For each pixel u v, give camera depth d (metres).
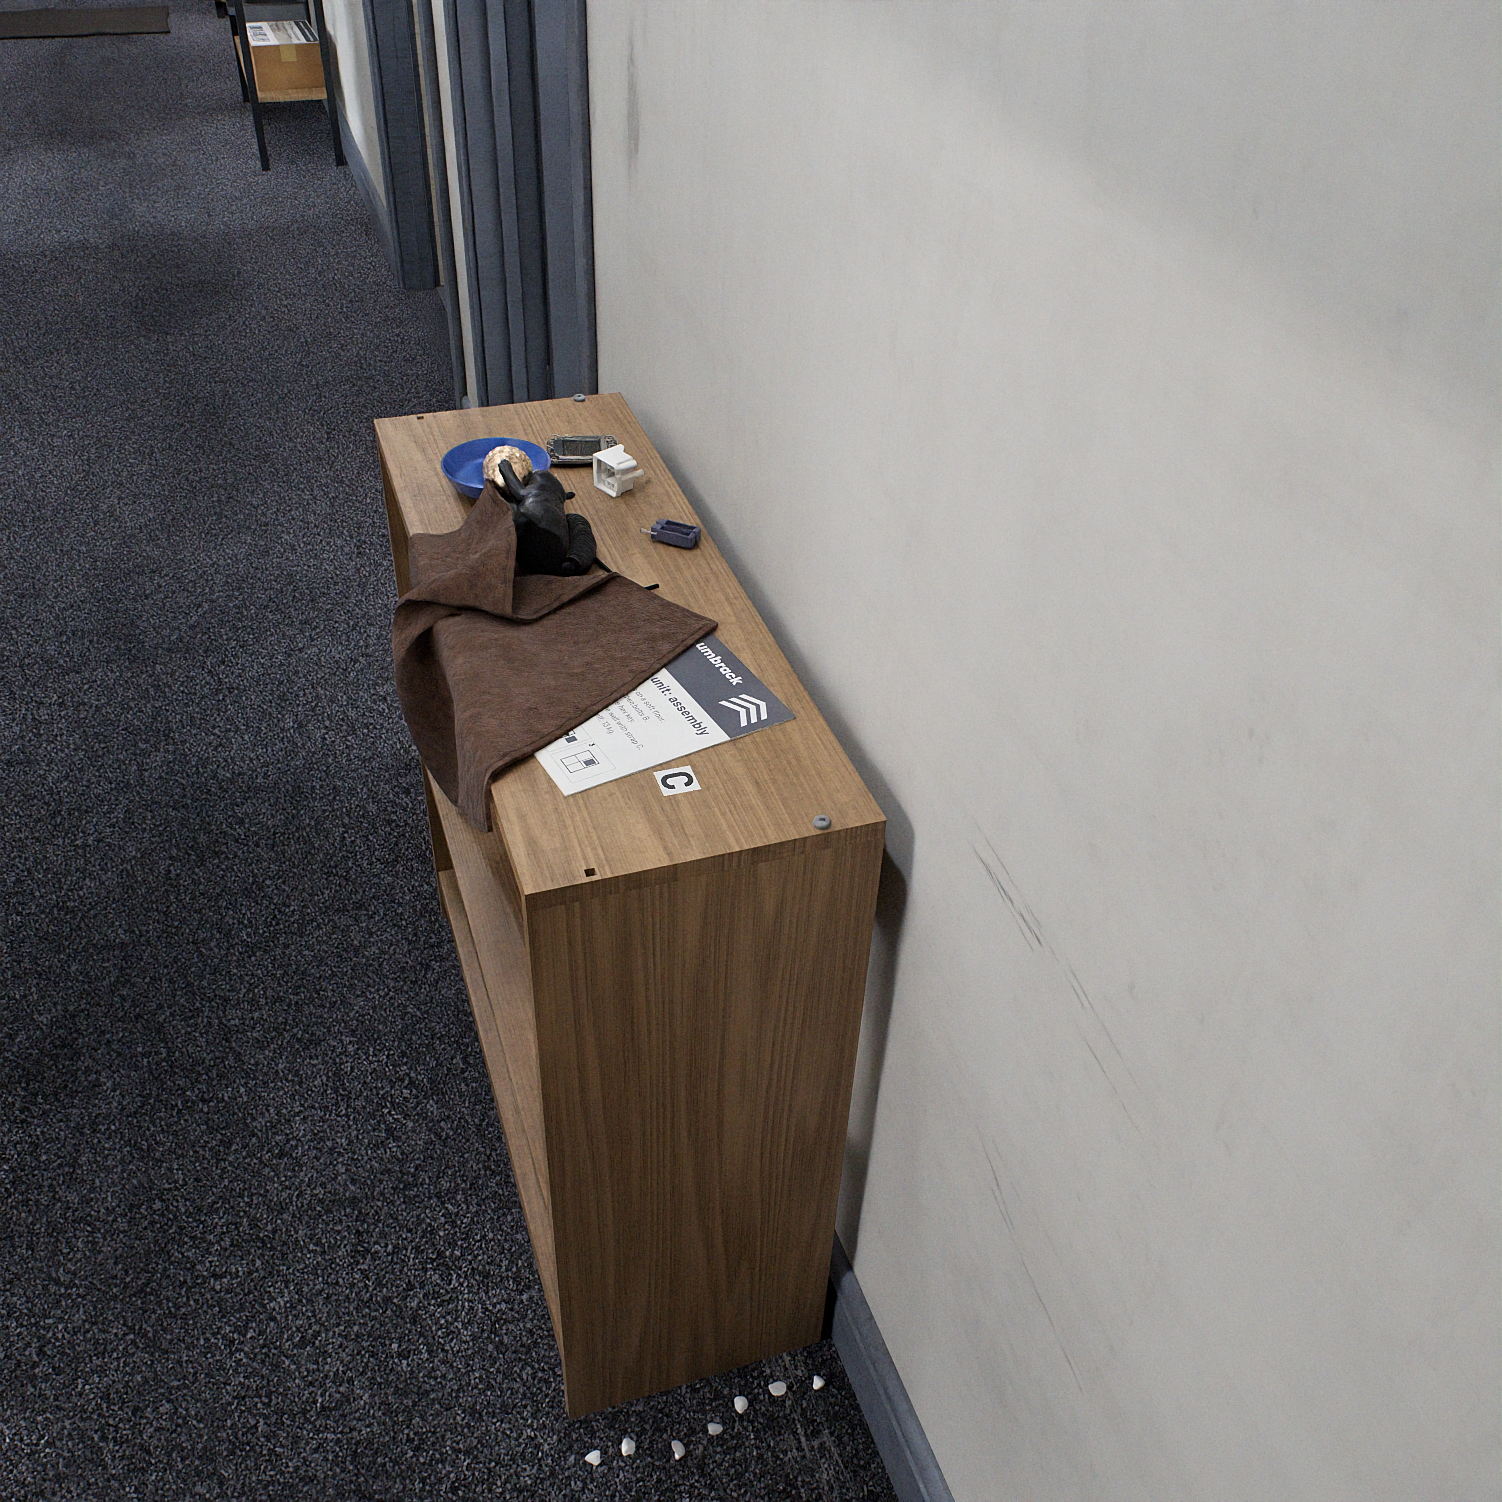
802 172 1.112
